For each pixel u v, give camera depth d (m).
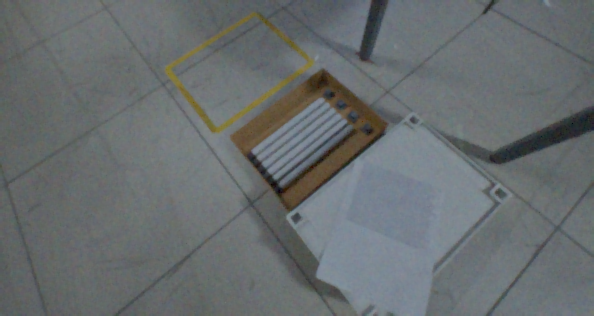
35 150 0.741
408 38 0.817
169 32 0.905
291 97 0.718
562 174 0.610
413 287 0.411
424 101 0.719
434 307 0.520
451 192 0.474
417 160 0.504
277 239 0.595
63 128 0.766
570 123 0.429
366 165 0.506
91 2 1.005
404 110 0.711
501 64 0.752
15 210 0.670
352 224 0.463
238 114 0.743
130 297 0.566
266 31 0.875
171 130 0.738
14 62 0.898
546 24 0.801
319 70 0.714
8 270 0.608
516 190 0.602
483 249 0.557
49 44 0.923
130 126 0.753
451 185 0.480
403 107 0.715
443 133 0.675
